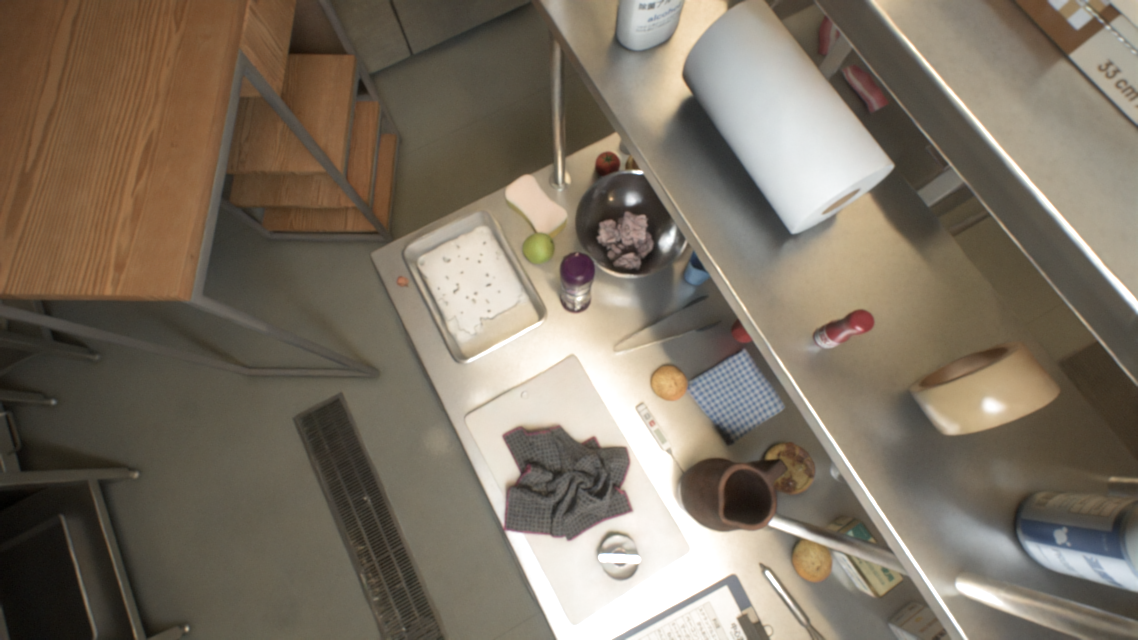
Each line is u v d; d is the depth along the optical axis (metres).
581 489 0.907
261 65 1.139
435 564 1.702
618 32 0.625
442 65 2.177
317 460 1.788
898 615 0.920
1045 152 0.238
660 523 0.958
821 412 0.526
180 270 0.910
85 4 1.052
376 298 1.929
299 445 1.801
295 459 1.790
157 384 1.860
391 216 1.971
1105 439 0.516
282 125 1.567
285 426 1.818
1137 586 0.404
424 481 1.766
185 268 0.919
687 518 0.973
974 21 0.256
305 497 1.758
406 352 1.877
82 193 0.949
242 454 1.796
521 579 1.687
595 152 1.166
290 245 1.985
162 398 1.847
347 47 1.602
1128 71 0.233
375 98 1.829
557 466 0.967
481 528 1.727
